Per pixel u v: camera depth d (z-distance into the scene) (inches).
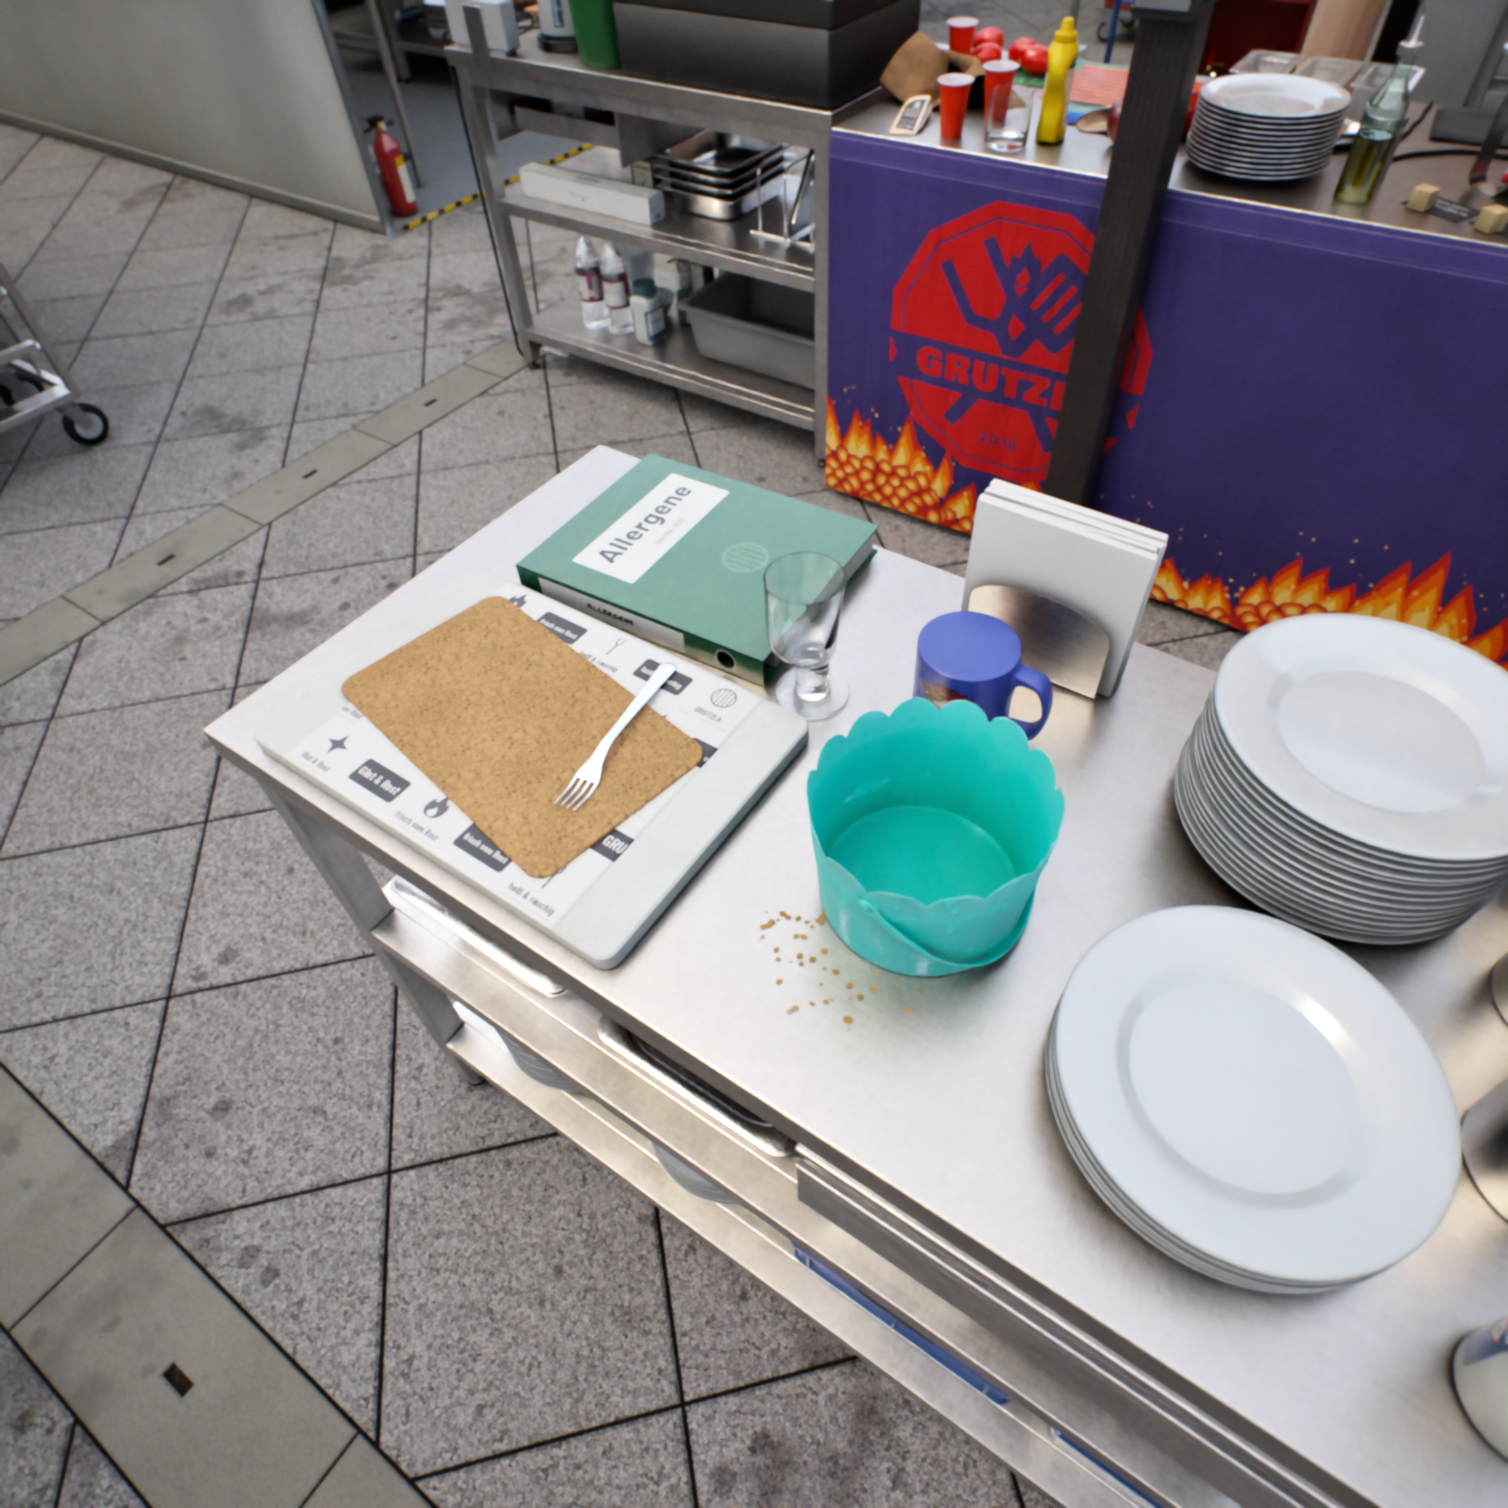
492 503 104.87
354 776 34.05
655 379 113.22
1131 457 81.58
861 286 85.78
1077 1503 41.43
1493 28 112.10
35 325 104.72
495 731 35.10
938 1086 26.91
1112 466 83.04
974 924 26.69
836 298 88.08
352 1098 61.40
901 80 80.81
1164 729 35.50
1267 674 30.33
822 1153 26.82
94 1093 62.09
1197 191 67.06
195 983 67.13
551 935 30.08
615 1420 49.88
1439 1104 24.08
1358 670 30.80
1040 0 247.80
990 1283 28.48
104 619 93.79
